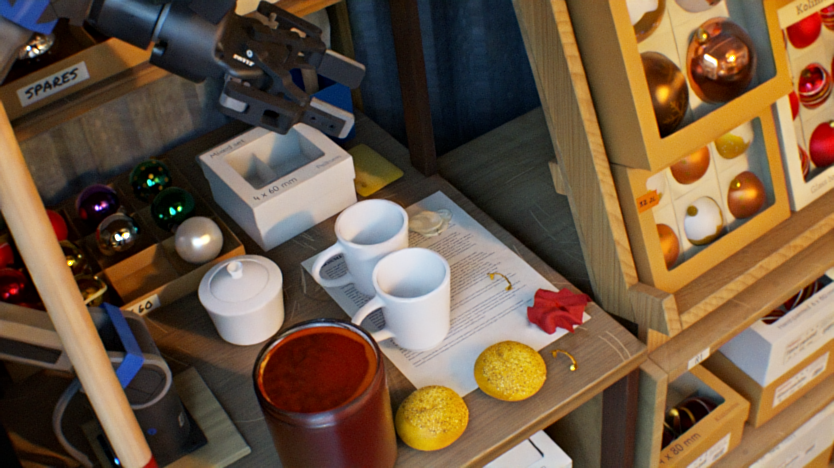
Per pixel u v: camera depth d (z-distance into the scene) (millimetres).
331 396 962
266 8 890
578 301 1200
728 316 1276
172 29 805
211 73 824
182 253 1295
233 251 1300
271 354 1010
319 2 1166
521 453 1319
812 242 1354
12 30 769
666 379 1223
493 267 1270
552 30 1078
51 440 1139
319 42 887
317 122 836
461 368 1157
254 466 1087
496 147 1578
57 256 654
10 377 1217
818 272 1321
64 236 1356
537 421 1096
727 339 1263
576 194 1184
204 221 1300
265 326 1203
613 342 1161
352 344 1009
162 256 1344
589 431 1428
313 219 1359
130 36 818
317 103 833
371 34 1714
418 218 1343
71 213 1419
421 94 1328
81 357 703
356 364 989
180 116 1596
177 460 1089
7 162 598
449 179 1534
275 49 857
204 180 1463
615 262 1177
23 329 931
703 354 1245
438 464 1065
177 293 1283
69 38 1149
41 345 943
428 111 1350
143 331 1038
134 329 1031
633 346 1153
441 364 1164
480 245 1302
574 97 1100
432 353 1178
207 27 810
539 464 1304
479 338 1187
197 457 1089
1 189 608
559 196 1479
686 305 1164
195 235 1286
